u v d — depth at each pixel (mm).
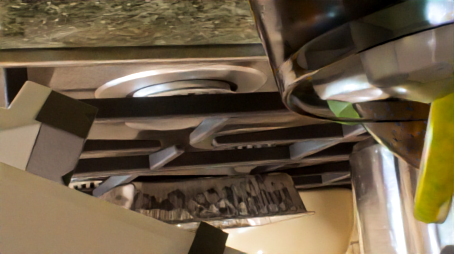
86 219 109
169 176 851
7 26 410
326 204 1060
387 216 631
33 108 150
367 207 657
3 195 107
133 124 614
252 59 495
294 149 743
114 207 116
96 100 480
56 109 153
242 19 441
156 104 490
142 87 607
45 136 148
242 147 854
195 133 579
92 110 159
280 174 835
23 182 111
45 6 387
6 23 405
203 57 484
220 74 579
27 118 146
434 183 117
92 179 1030
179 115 493
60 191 114
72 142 148
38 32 425
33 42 441
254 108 508
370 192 651
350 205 1101
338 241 1074
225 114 503
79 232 106
